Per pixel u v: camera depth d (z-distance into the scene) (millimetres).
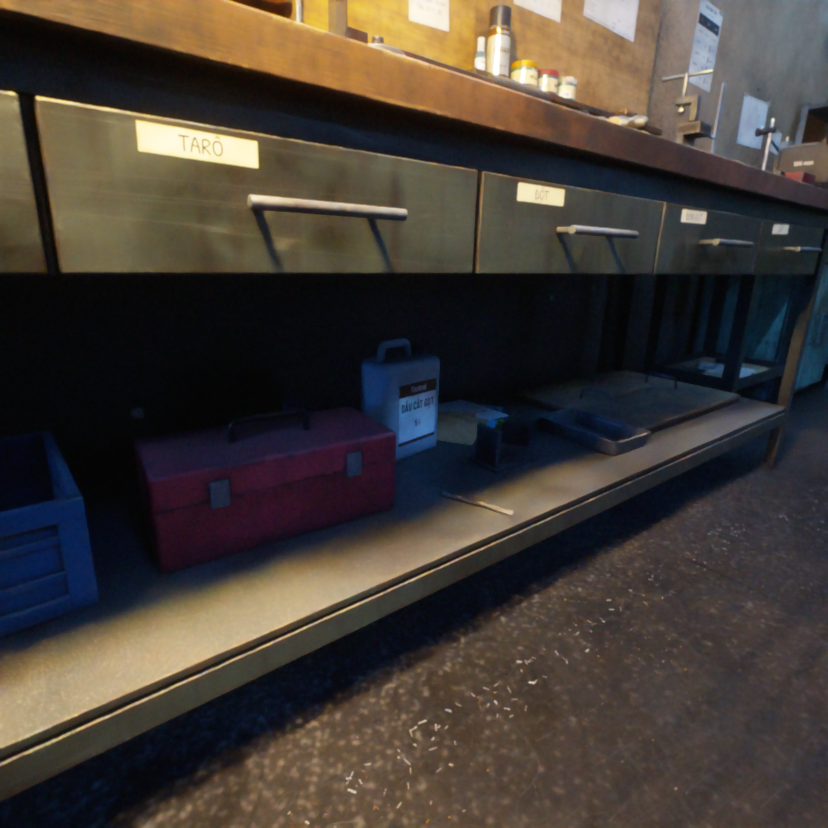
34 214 387
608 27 1704
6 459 798
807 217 1407
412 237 601
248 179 475
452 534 869
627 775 694
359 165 539
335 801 649
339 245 547
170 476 708
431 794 661
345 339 1403
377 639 923
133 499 954
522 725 763
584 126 722
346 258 555
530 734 749
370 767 693
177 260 454
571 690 827
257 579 735
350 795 657
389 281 1447
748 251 1181
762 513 1434
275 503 805
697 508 1451
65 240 402
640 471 1157
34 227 388
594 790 673
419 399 1163
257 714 767
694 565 1178
